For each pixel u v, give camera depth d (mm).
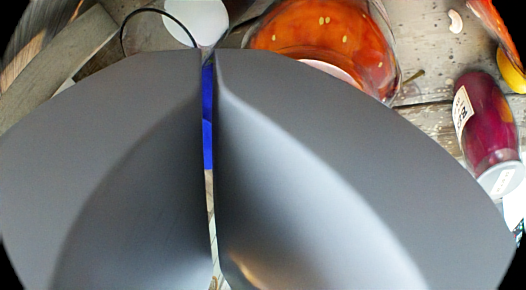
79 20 236
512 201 671
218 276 1582
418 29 189
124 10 269
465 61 186
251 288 50
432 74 222
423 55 209
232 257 53
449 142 285
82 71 413
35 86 193
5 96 154
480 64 177
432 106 255
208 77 253
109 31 280
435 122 271
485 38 150
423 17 176
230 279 69
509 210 699
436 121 269
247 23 258
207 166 296
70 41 229
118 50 339
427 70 221
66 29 221
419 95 252
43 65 199
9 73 182
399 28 198
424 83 236
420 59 215
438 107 251
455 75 207
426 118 273
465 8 141
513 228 610
